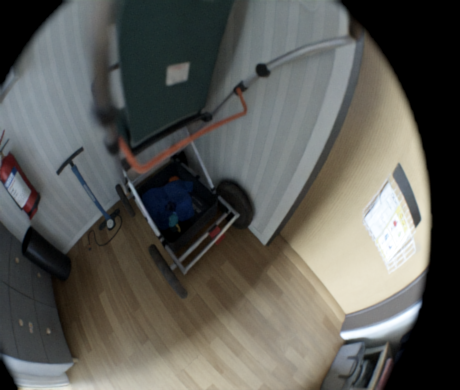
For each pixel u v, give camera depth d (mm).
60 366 329
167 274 591
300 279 820
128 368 583
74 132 572
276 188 649
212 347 674
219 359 638
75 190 779
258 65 285
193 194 953
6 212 267
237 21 267
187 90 364
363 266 425
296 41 196
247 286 830
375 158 223
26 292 343
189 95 388
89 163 778
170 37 184
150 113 343
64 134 519
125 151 254
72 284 795
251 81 344
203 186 897
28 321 254
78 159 692
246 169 748
